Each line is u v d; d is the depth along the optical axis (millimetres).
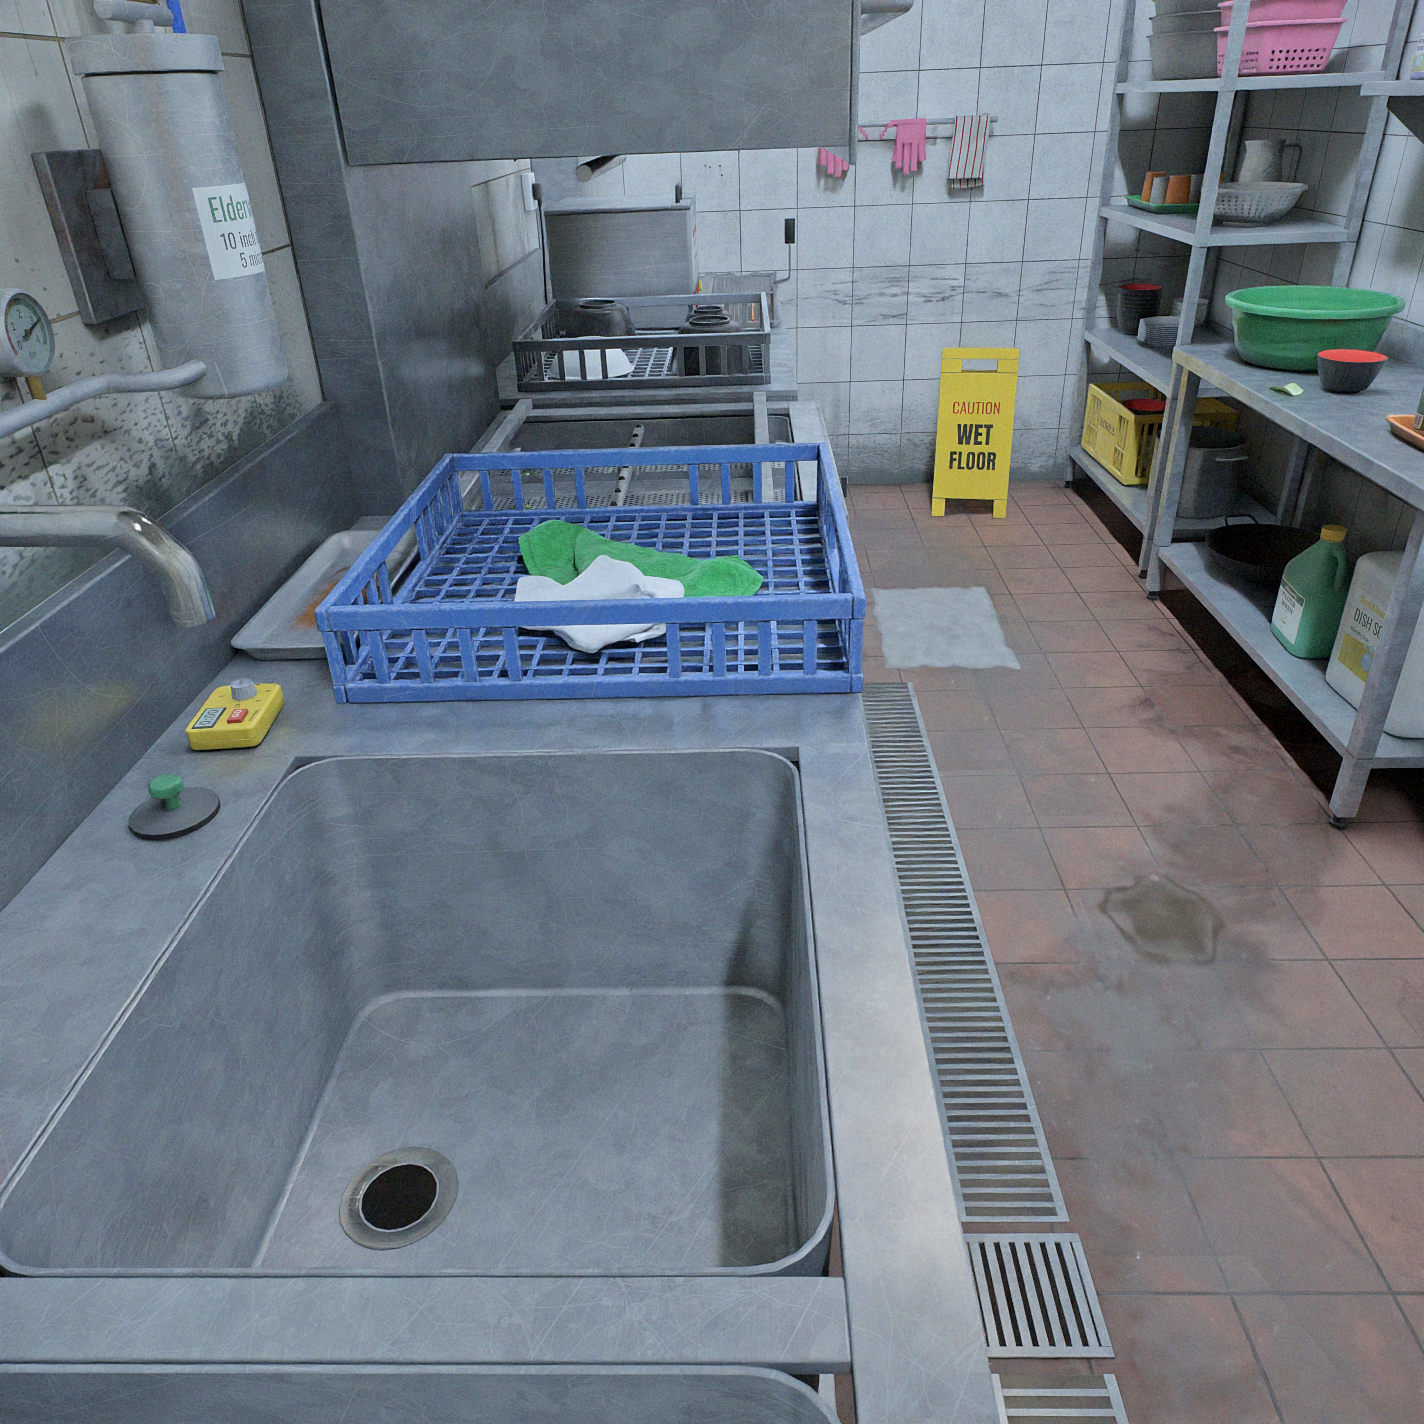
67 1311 507
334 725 987
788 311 3920
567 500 1774
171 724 1001
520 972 1047
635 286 2553
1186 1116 1594
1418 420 2043
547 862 984
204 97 861
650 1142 899
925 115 3603
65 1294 515
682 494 1780
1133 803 2293
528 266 2698
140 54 820
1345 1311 1335
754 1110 924
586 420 2080
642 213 2474
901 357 3992
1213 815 2245
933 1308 494
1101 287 3857
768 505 1421
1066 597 3229
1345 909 1977
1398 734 2158
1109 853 2147
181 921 753
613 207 2472
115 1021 672
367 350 1394
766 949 1018
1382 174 2752
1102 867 2109
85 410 913
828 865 781
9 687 784
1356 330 2472
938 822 2258
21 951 731
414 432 1539
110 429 949
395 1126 923
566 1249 818
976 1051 1716
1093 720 2598
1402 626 1961
